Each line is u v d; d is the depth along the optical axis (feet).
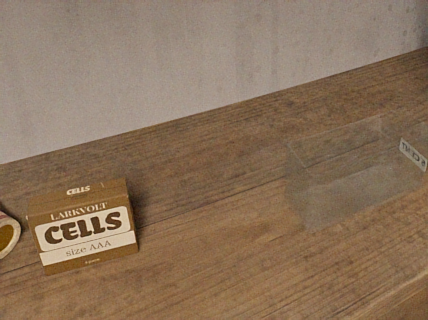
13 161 1.153
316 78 1.585
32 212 0.764
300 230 0.931
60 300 0.771
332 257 0.861
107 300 0.774
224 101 1.428
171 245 0.897
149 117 1.318
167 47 1.270
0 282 0.803
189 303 0.770
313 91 1.498
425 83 1.524
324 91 1.496
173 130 1.297
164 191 1.053
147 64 1.258
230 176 1.103
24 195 1.031
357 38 1.615
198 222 0.958
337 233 0.919
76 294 0.784
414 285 0.809
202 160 1.165
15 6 1.041
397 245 0.881
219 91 1.406
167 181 1.087
